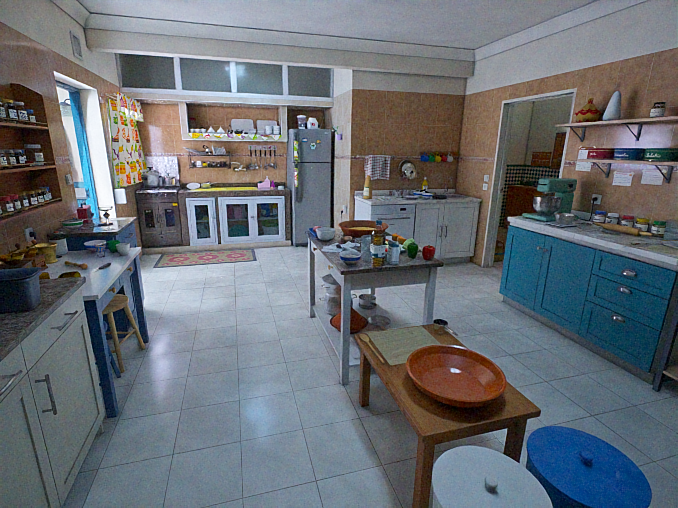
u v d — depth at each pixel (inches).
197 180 218.36
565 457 48.86
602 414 82.98
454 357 69.84
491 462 48.08
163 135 207.26
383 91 179.60
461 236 187.28
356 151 183.84
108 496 62.27
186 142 211.38
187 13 133.25
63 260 93.07
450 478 45.71
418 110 187.00
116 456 70.33
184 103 194.21
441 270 181.15
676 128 102.01
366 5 124.06
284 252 209.56
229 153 210.14
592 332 106.27
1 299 51.96
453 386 63.41
